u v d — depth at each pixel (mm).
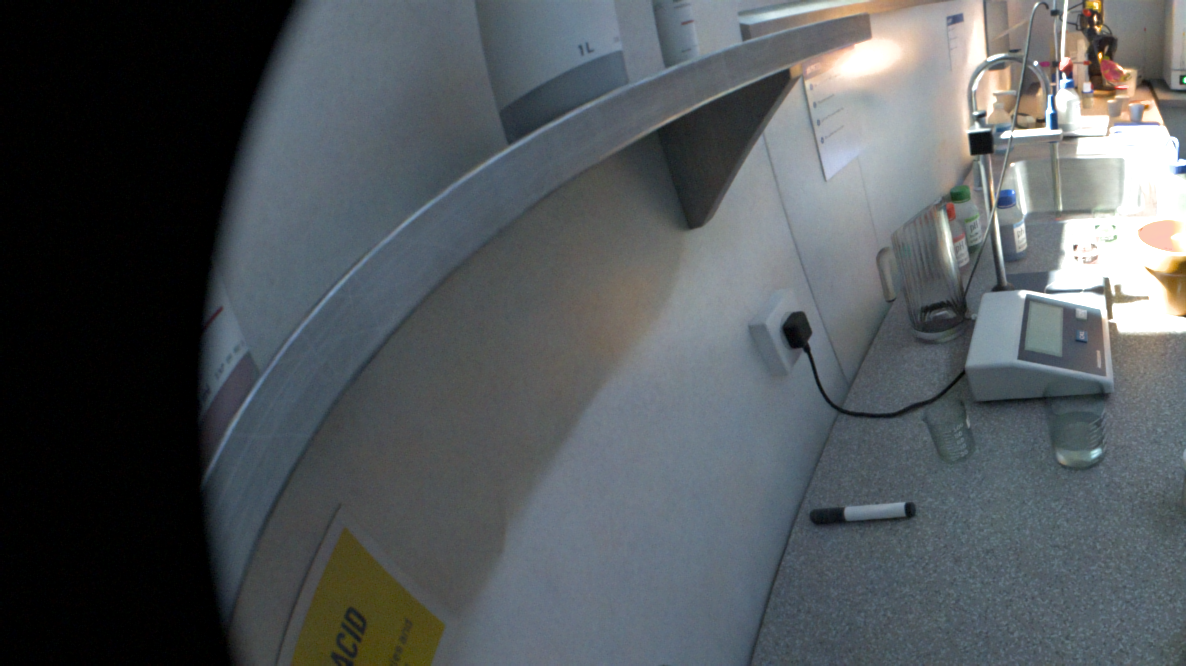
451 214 69
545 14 108
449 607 132
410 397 116
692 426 444
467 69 107
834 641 473
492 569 178
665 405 401
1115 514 611
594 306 299
